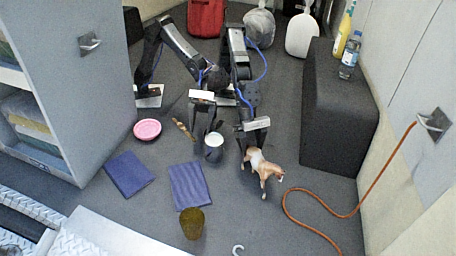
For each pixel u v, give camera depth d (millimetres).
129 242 648
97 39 687
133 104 991
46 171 786
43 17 490
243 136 783
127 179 813
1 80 536
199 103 880
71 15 565
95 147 797
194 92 839
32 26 470
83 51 638
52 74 554
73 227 653
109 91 812
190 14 1854
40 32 492
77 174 724
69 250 613
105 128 834
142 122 1037
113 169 838
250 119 739
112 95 835
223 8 1852
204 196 798
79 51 625
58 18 529
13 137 816
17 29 442
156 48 1009
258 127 747
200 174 868
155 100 1190
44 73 529
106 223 681
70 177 736
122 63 848
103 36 710
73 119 665
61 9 530
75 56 617
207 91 840
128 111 964
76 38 600
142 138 958
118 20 760
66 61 589
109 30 730
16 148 815
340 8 2223
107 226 674
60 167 776
